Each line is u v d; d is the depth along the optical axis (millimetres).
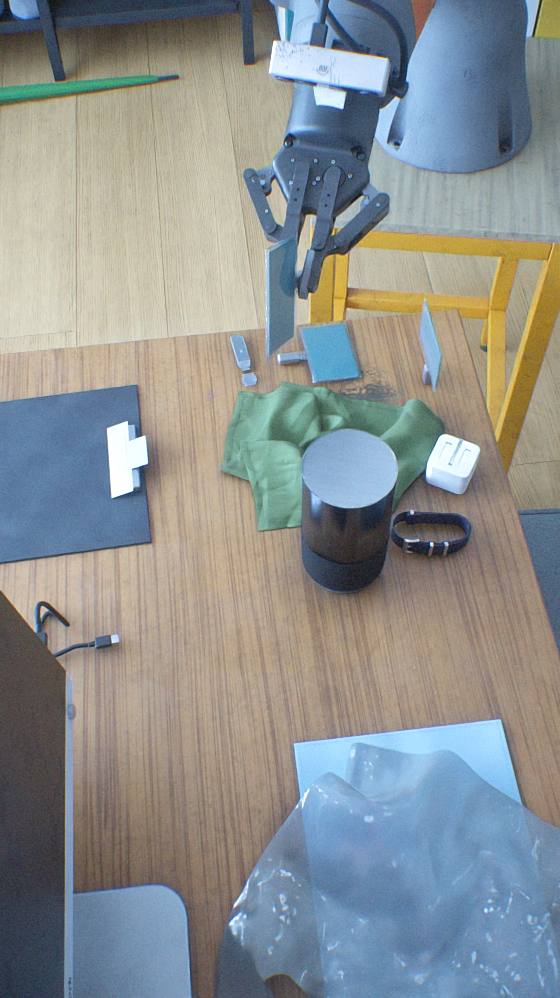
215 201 2483
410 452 1126
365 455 916
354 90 755
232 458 1141
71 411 1182
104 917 863
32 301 2307
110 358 1231
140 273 2350
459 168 1412
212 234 2418
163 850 904
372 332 1244
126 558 1073
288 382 1203
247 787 934
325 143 815
